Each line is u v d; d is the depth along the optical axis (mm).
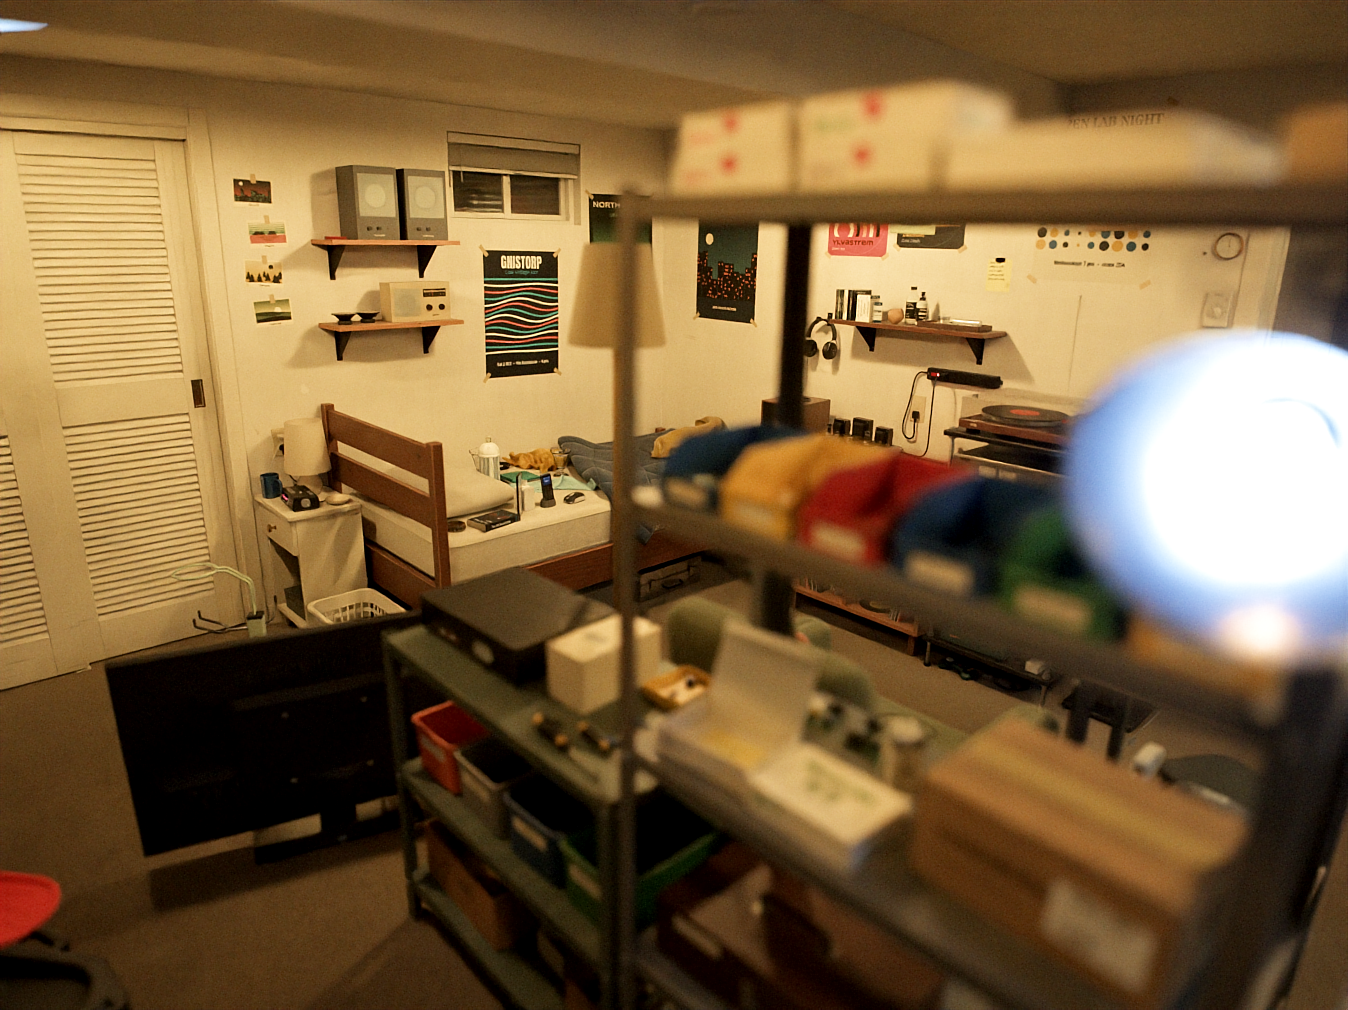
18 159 2780
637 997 1705
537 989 1742
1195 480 594
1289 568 553
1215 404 566
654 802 1688
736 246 4271
